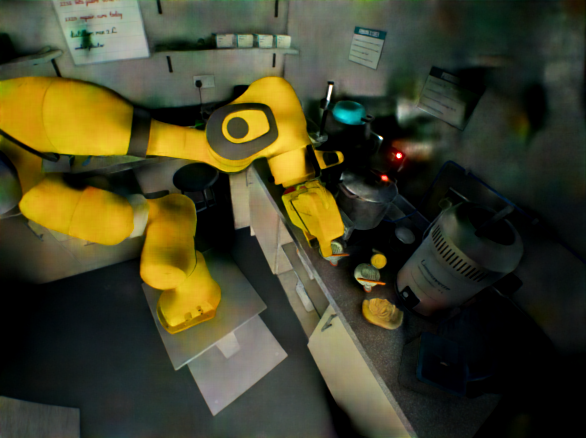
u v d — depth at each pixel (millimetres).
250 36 1244
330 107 1027
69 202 346
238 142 310
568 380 407
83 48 1036
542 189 504
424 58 709
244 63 1524
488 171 627
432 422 441
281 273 1522
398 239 780
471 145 655
